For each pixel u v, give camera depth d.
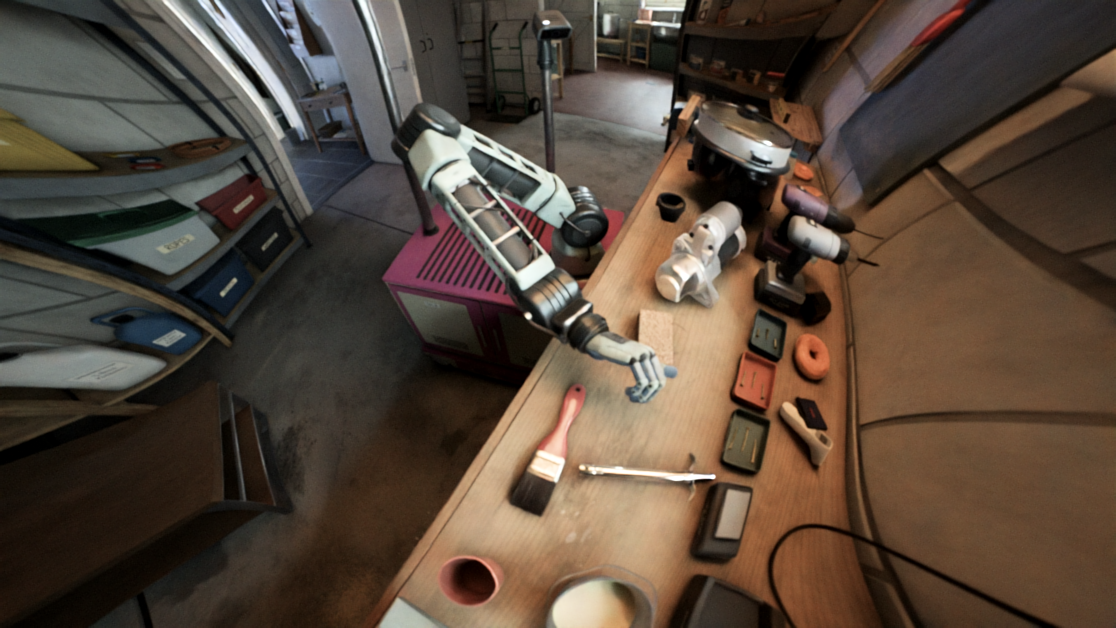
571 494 0.479
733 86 1.839
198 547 0.982
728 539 0.372
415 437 1.426
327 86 2.867
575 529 0.448
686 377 0.574
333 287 1.980
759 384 0.546
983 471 0.320
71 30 1.311
